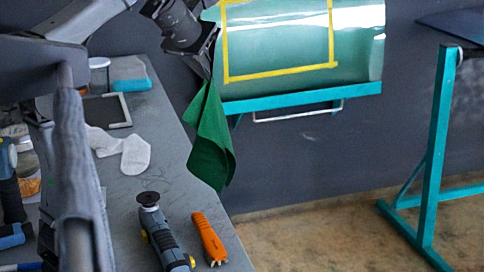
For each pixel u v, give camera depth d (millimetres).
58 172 458
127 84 2011
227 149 1276
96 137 1659
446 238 2708
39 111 893
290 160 2799
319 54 2432
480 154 3128
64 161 469
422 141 2979
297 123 2727
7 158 1209
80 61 724
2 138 1231
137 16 2319
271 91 2434
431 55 2785
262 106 2398
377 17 2462
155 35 2370
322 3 2379
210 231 1182
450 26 2412
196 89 2515
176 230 1244
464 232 2746
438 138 2349
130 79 2052
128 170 1476
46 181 983
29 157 1515
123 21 2311
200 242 1203
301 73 2440
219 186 1264
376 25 2470
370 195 3024
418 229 2577
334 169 2894
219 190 1267
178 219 1282
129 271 1125
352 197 2995
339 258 2597
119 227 1260
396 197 2755
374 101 2799
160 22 1040
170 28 1050
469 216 2864
